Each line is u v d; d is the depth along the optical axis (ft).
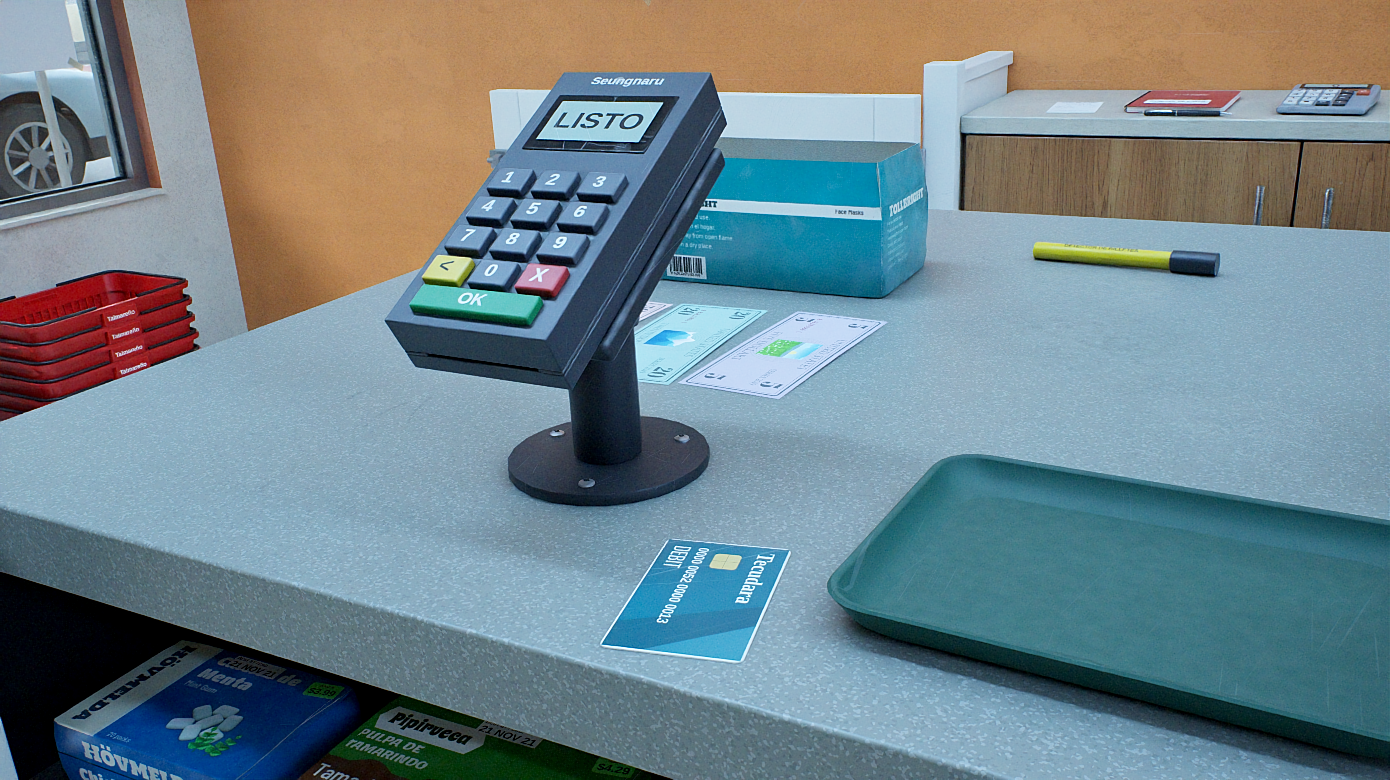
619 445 1.882
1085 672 1.265
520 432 2.092
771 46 8.594
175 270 11.467
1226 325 2.445
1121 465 1.837
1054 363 2.284
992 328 2.507
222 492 1.916
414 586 1.593
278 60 10.902
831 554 1.617
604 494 1.788
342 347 2.616
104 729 2.263
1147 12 7.364
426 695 1.558
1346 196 6.082
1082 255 2.933
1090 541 1.587
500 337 1.547
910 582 1.510
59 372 9.253
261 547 1.725
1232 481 1.766
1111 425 1.986
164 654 2.501
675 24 8.898
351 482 1.926
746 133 7.368
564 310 1.540
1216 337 2.378
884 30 8.169
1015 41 7.786
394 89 10.371
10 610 2.289
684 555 1.629
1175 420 1.993
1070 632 1.385
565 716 1.445
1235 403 2.049
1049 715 1.262
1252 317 2.485
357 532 1.755
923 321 2.577
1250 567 1.504
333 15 10.426
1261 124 6.149
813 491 1.805
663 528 1.715
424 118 10.317
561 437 2.008
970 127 6.856
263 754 2.164
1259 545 1.555
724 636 1.433
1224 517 1.601
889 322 2.583
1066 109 6.851
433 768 2.078
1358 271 2.762
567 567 1.620
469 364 1.633
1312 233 3.112
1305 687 1.266
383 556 1.679
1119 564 1.527
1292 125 6.084
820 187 2.738
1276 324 2.435
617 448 1.882
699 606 1.501
